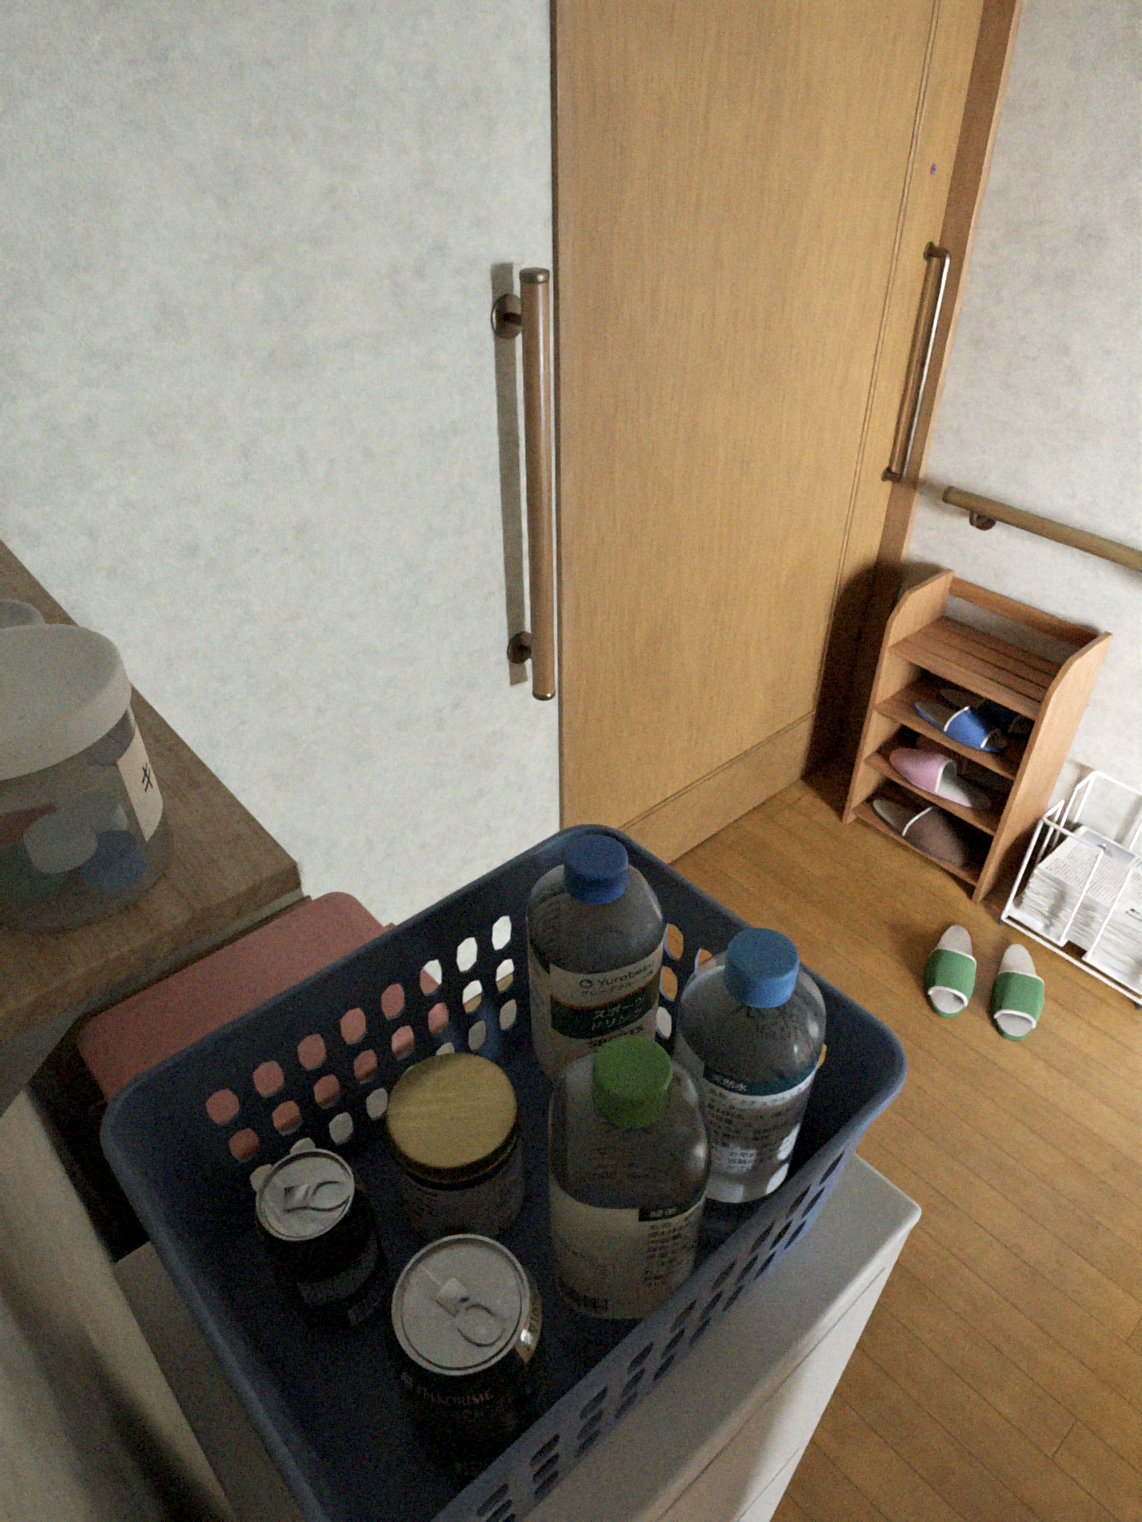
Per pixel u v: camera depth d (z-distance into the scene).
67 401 0.908
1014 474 1.905
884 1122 1.707
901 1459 1.293
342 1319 0.462
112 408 0.939
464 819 1.593
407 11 0.941
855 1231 0.528
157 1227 0.378
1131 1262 1.502
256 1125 0.492
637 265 1.357
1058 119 1.581
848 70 1.444
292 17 0.876
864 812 2.299
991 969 1.982
